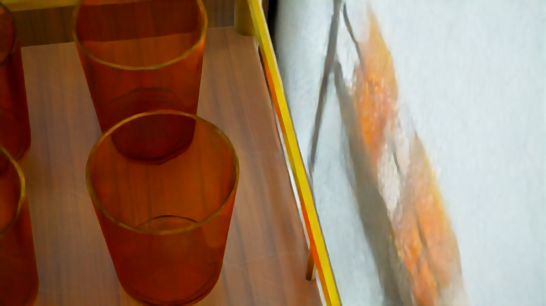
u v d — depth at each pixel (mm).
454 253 436
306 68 716
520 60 341
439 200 448
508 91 354
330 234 705
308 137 742
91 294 485
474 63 384
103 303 482
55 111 559
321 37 653
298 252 508
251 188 533
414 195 486
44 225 509
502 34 353
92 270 494
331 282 449
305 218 474
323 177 704
